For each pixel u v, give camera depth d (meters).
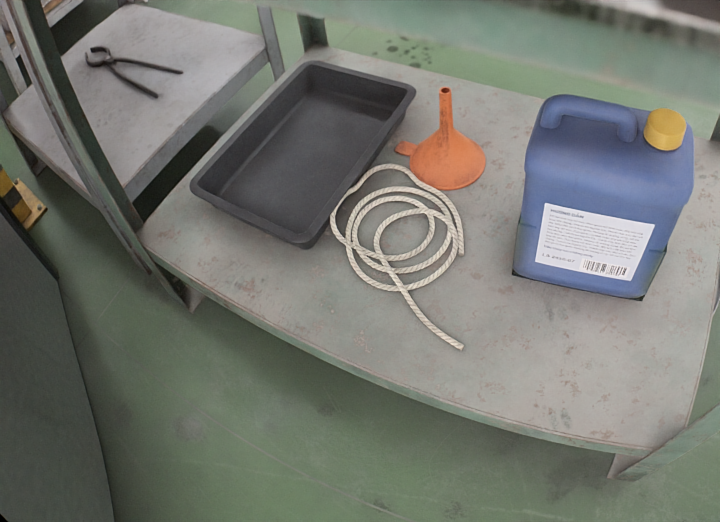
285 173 0.842
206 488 0.557
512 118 0.944
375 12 0.251
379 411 0.711
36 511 0.398
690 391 0.527
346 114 0.954
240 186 0.818
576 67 0.225
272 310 0.647
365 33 1.532
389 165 0.851
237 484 0.572
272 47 1.151
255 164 0.857
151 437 0.609
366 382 0.752
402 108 0.893
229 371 0.745
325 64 0.993
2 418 0.423
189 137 0.959
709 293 0.644
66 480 0.460
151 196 1.045
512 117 0.946
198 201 0.792
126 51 1.139
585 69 0.224
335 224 0.746
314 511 0.552
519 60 0.235
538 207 0.595
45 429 0.476
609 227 0.576
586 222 0.583
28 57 0.567
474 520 0.550
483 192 0.814
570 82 1.343
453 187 0.818
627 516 0.528
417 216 0.780
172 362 0.739
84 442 0.536
